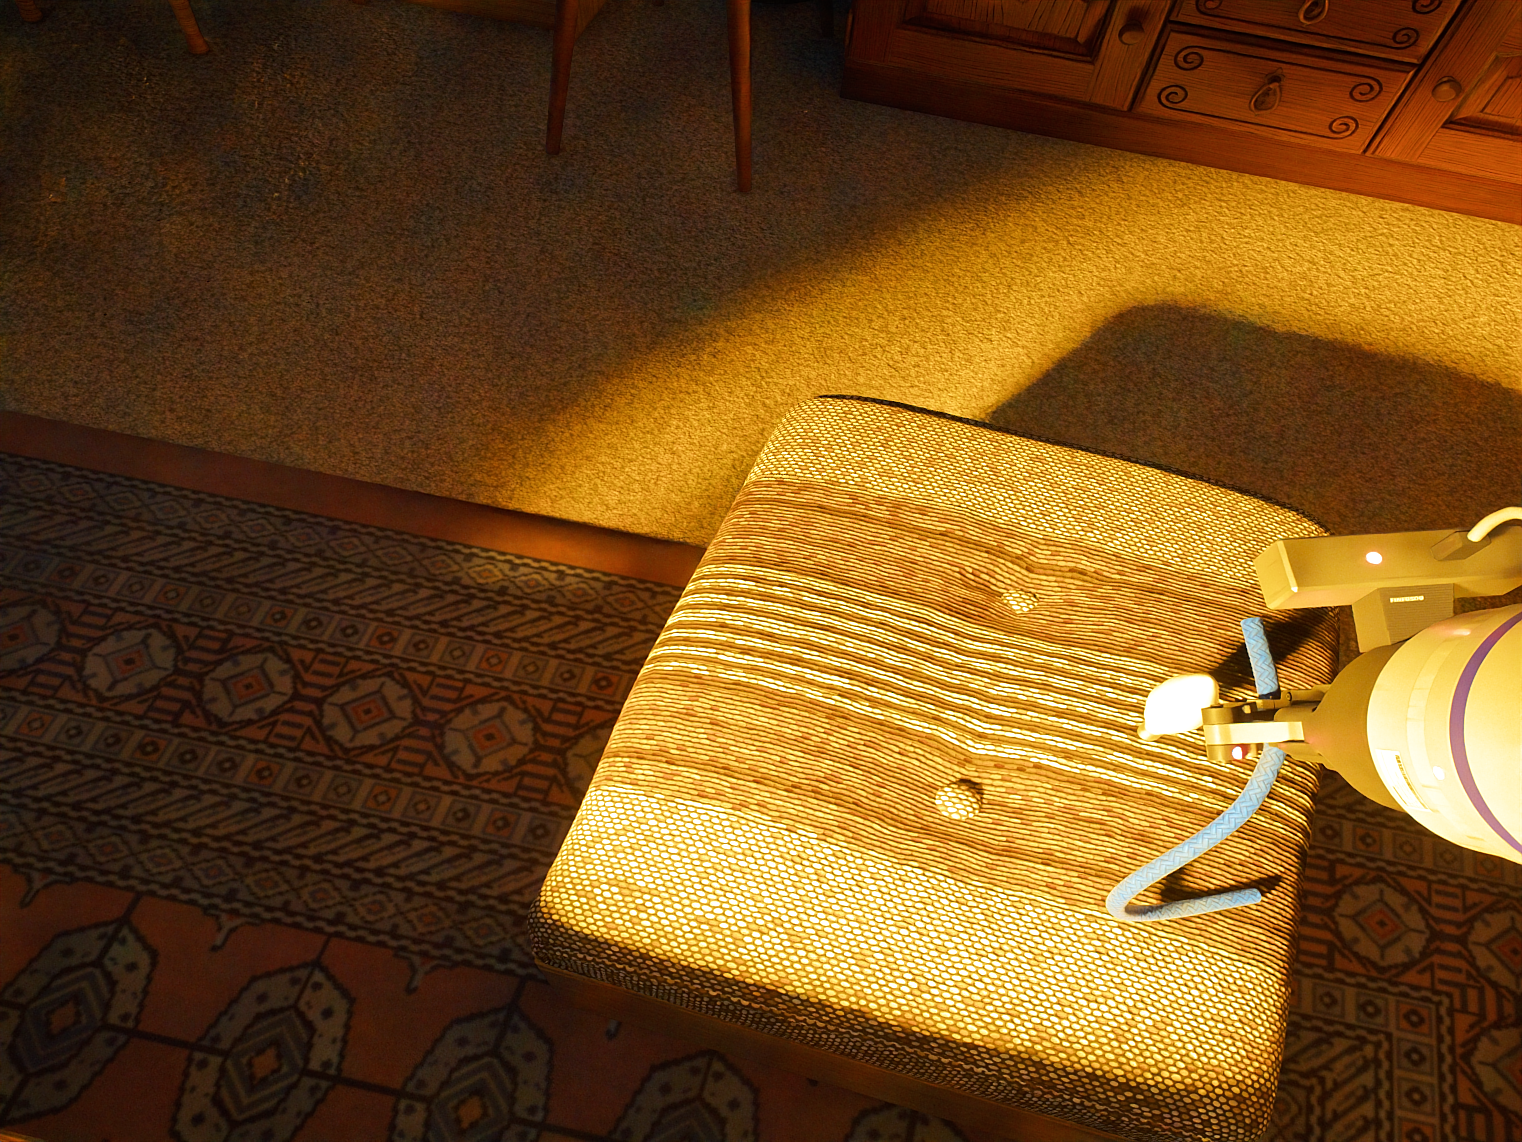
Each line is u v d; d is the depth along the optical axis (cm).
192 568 122.3
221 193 156.4
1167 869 57.1
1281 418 145.3
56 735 111.0
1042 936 65.5
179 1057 95.9
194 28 169.4
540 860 107.1
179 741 111.4
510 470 133.1
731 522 83.3
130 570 121.7
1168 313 154.8
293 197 156.8
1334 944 107.3
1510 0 140.8
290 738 112.3
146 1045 96.2
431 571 124.0
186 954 100.5
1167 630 77.4
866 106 176.4
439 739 113.2
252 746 111.6
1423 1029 103.5
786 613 76.5
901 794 70.8
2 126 161.3
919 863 67.7
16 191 154.1
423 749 112.5
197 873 104.4
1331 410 146.6
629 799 69.9
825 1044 65.8
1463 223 169.5
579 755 113.2
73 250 148.6
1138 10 152.4
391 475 131.7
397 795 109.7
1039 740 72.6
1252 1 148.0
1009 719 73.7
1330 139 162.5
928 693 74.1
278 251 150.8
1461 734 33.4
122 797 107.9
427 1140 93.6
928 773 72.5
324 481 129.7
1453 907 110.0
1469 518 138.1
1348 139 161.9
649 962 64.8
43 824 106.1
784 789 69.3
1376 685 39.0
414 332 144.3
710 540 129.4
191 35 170.0
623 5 187.6
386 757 111.8
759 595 77.5
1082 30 157.1
